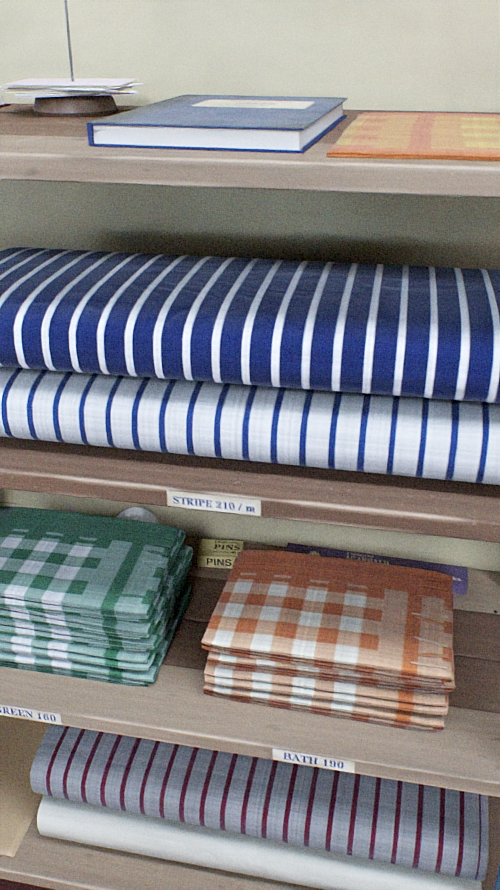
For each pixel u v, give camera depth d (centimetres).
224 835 102.2
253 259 84.8
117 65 92.0
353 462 71.3
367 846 94.8
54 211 101.4
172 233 99.6
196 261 83.3
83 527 101.1
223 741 86.1
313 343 67.5
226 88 90.8
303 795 98.0
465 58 84.7
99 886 103.3
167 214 98.7
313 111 70.0
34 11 91.1
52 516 103.3
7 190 101.4
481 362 65.3
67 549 96.9
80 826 104.7
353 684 86.8
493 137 66.0
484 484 73.1
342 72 87.6
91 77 93.2
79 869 105.3
